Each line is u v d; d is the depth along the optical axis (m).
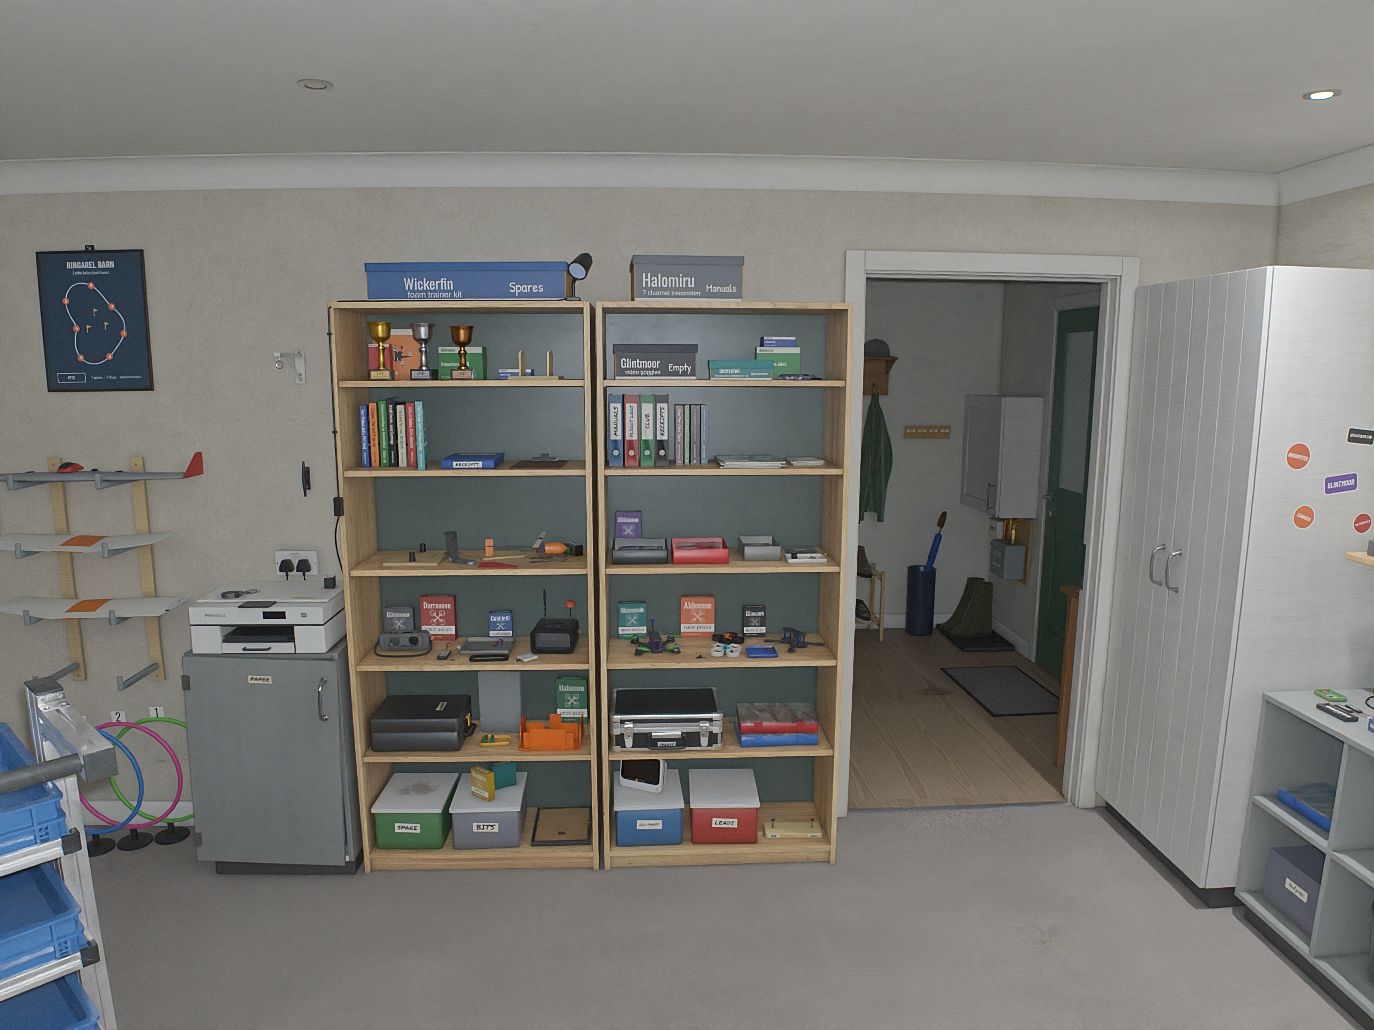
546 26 1.807
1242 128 2.465
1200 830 2.741
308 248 2.971
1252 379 2.499
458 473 2.796
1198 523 2.766
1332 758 2.631
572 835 3.095
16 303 2.948
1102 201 3.074
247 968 2.481
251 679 2.799
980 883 2.938
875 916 2.764
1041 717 4.372
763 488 3.176
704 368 3.096
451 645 3.108
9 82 2.038
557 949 2.601
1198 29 1.755
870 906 2.817
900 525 5.823
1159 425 2.979
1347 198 2.779
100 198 2.907
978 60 1.988
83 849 1.389
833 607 3.009
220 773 2.846
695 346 2.820
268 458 3.080
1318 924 2.346
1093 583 3.323
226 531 3.115
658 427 2.890
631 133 2.654
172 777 3.255
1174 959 2.518
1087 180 3.039
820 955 2.575
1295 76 2.007
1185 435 2.831
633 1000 2.385
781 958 2.563
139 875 2.934
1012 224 3.072
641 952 2.591
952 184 3.033
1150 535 3.040
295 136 2.634
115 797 3.258
